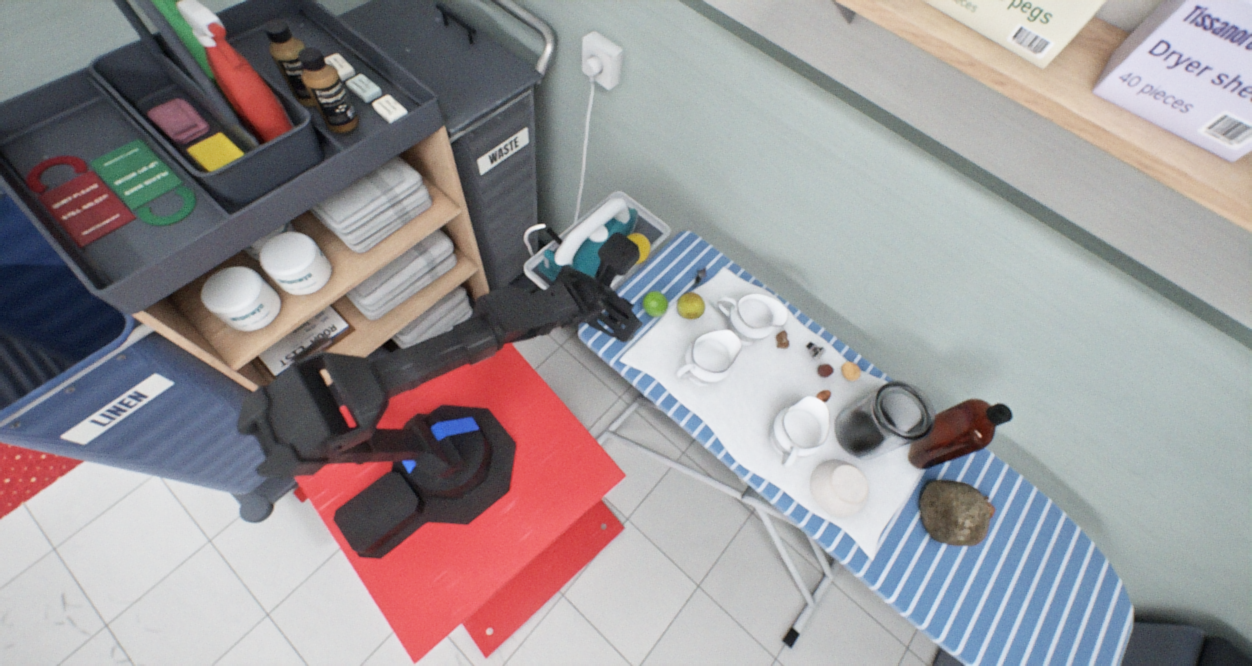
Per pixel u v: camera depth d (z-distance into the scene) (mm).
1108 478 1017
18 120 950
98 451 971
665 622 1607
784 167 1048
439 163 1211
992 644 861
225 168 854
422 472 837
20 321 1139
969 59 552
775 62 912
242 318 1062
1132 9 583
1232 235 653
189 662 1458
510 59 1237
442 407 961
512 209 1516
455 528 879
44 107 965
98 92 1010
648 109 1199
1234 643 1076
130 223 900
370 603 1560
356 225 1156
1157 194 676
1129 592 1182
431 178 1314
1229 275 681
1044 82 537
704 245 1175
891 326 1136
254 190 927
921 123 815
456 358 593
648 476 1802
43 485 1623
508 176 1392
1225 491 876
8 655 1429
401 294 1440
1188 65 479
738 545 1727
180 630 1489
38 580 1512
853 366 1049
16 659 1427
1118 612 901
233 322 1068
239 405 1186
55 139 964
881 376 1066
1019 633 872
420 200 1249
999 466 1002
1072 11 502
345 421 529
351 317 1440
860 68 822
